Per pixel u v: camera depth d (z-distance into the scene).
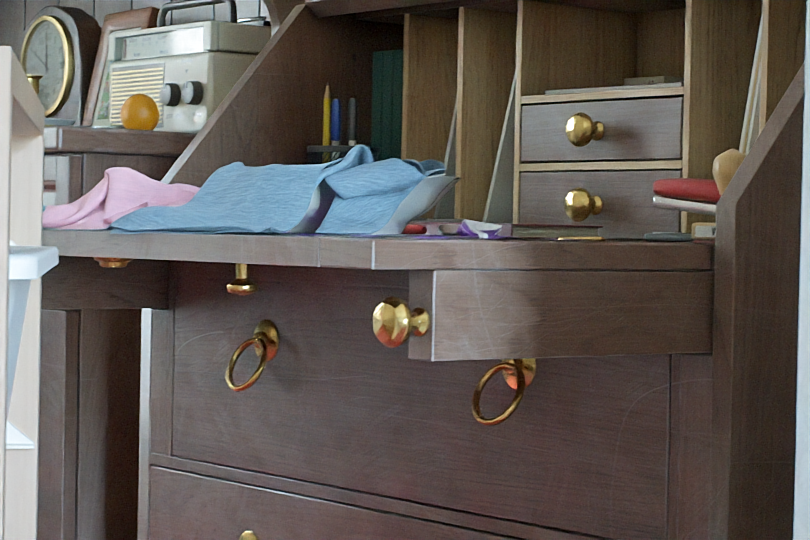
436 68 2.235
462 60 2.135
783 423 1.513
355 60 2.287
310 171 1.525
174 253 1.483
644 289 1.449
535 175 2.041
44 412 2.359
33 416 1.213
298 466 1.913
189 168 2.152
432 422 1.753
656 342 1.458
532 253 1.379
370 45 2.300
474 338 1.349
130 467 2.378
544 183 2.031
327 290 1.878
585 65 2.116
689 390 1.510
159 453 2.114
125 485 2.374
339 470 1.861
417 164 1.527
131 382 2.376
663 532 1.531
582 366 1.603
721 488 1.483
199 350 2.053
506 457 1.675
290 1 2.505
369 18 2.270
